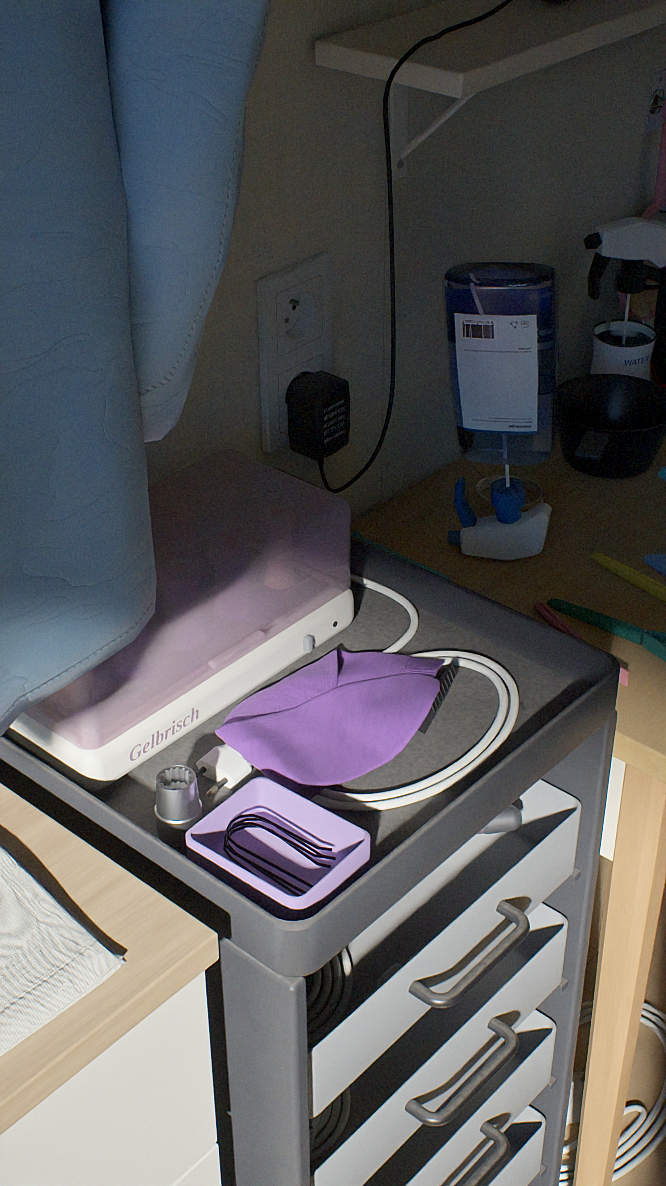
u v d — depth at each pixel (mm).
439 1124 1095
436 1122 1094
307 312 1273
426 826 944
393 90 1229
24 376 664
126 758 1015
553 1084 1334
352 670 1112
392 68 1106
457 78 1072
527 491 1461
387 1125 1093
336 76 1193
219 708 1075
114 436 707
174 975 854
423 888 1171
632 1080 1817
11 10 587
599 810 1156
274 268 1222
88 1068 838
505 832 1221
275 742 1036
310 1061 967
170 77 637
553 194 1491
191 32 628
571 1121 1750
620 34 1201
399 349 1393
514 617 1135
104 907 889
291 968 893
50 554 712
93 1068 842
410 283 1368
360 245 1294
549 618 1272
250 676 1088
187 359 736
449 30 1151
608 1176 1463
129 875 911
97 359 685
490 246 1442
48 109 611
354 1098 1162
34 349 659
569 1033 1297
